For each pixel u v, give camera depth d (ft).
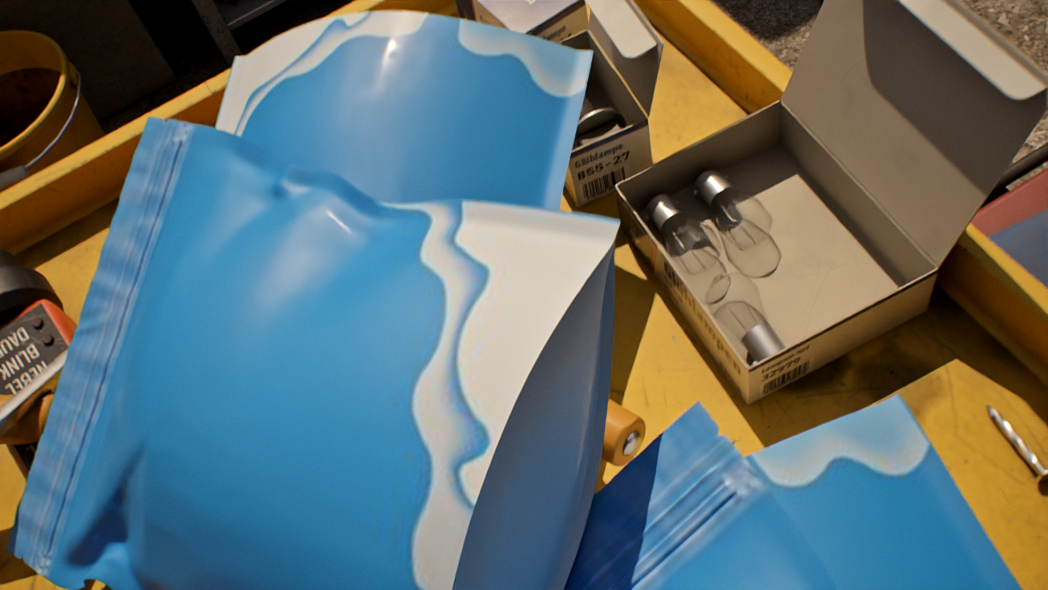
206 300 1.188
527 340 0.958
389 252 1.135
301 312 1.118
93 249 1.919
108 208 1.970
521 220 1.077
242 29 6.160
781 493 1.139
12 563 1.590
